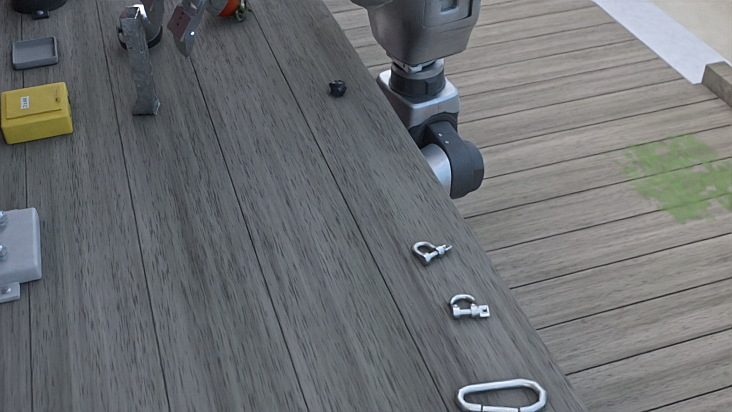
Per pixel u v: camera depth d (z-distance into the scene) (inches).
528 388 31.34
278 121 45.24
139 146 43.73
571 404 30.74
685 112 107.70
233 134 44.39
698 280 84.66
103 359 32.82
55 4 55.78
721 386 74.55
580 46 121.18
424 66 54.94
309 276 36.12
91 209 39.87
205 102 46.89
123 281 36.11
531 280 85.14
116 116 46.06
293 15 54.59
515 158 100.93
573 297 83.21
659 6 130.16
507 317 34.07
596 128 105.38
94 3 56.51
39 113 44.13
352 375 31.97
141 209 39.80
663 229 90.64
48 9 55.60
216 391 31.52
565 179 97.63
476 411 30.36
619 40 122.29
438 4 49.03
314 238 37.98
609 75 114.96
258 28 53.33
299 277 36.08
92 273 36.53
